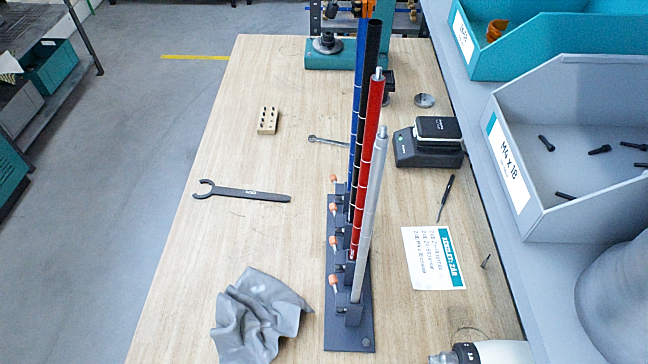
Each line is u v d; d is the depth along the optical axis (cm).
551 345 25.9
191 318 70.0
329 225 82.9
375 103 41.6
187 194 89.2
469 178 93.4
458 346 47.4
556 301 28.0
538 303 27.8
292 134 103.3
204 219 84.6
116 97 259.5
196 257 78.3
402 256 79.0
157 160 220.8
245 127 105.0
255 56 128.9
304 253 79.2
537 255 30.5
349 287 73.5
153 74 277.9
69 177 211.5
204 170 94.3
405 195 89.7
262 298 71.9
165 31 319.3
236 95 114.5
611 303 24.3
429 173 94.4
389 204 87.9
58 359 149.2
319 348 66.8
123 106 253.1
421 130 89.6
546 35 41.4
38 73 225.9
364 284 73.9
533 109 39.1
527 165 36.5
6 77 192.1
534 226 29.4
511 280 30.7
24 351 151.1
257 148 99.6
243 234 82.1
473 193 90.3
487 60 43.9
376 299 72.8
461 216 85.8
